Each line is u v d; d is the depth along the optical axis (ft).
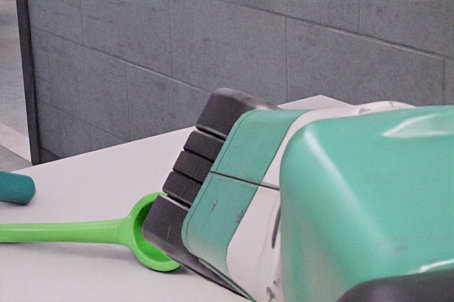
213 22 8.524
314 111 1.110
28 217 3.294
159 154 3.769
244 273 1.029
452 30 6.534
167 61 9.189
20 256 3.038
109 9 9.788
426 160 0.829
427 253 0.702
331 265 0.773
